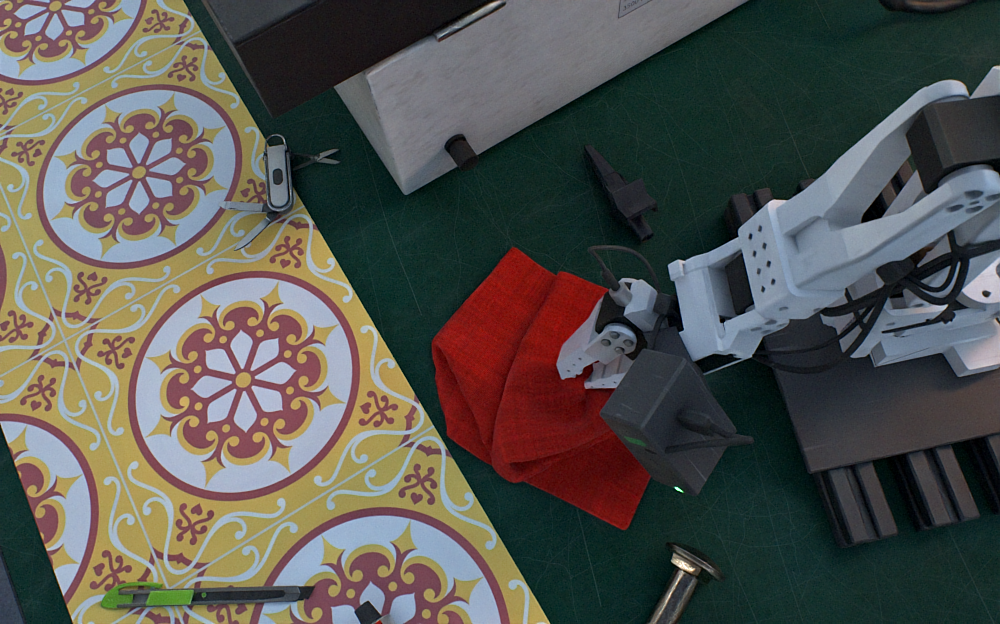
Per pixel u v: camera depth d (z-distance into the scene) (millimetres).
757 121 666
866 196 390
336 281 641
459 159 615
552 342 592
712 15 684
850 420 535
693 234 633
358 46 488
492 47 559
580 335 538
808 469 528
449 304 627
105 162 699
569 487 568
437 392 602
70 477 599
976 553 534
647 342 485
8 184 699
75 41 751
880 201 601
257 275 648
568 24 584
